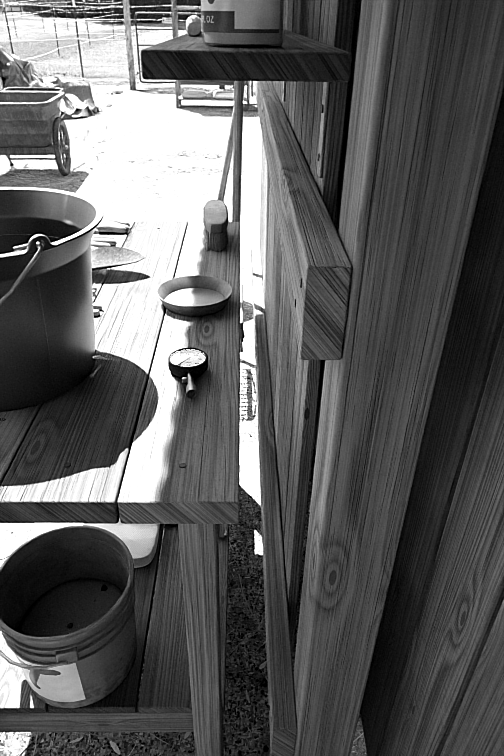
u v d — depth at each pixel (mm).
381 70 384
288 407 1066
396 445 561
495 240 584
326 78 475
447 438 715
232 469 674
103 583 1153
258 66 469
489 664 592
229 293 1055
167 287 1078
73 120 7961
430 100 394
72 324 760
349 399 530
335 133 613
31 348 724
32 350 726
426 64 382
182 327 976
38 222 868
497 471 576
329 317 484
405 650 892
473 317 637
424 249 452
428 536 784
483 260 612
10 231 876
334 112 601
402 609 905
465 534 656
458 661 675
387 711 993
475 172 420
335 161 628
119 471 668
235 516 641
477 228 628
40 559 1098
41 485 647
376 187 425
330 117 604
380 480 586
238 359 888
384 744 1011
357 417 542
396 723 936
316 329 490
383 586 678
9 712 1047
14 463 678
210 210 1328
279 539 1169
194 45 530
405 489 593
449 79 387
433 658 761
